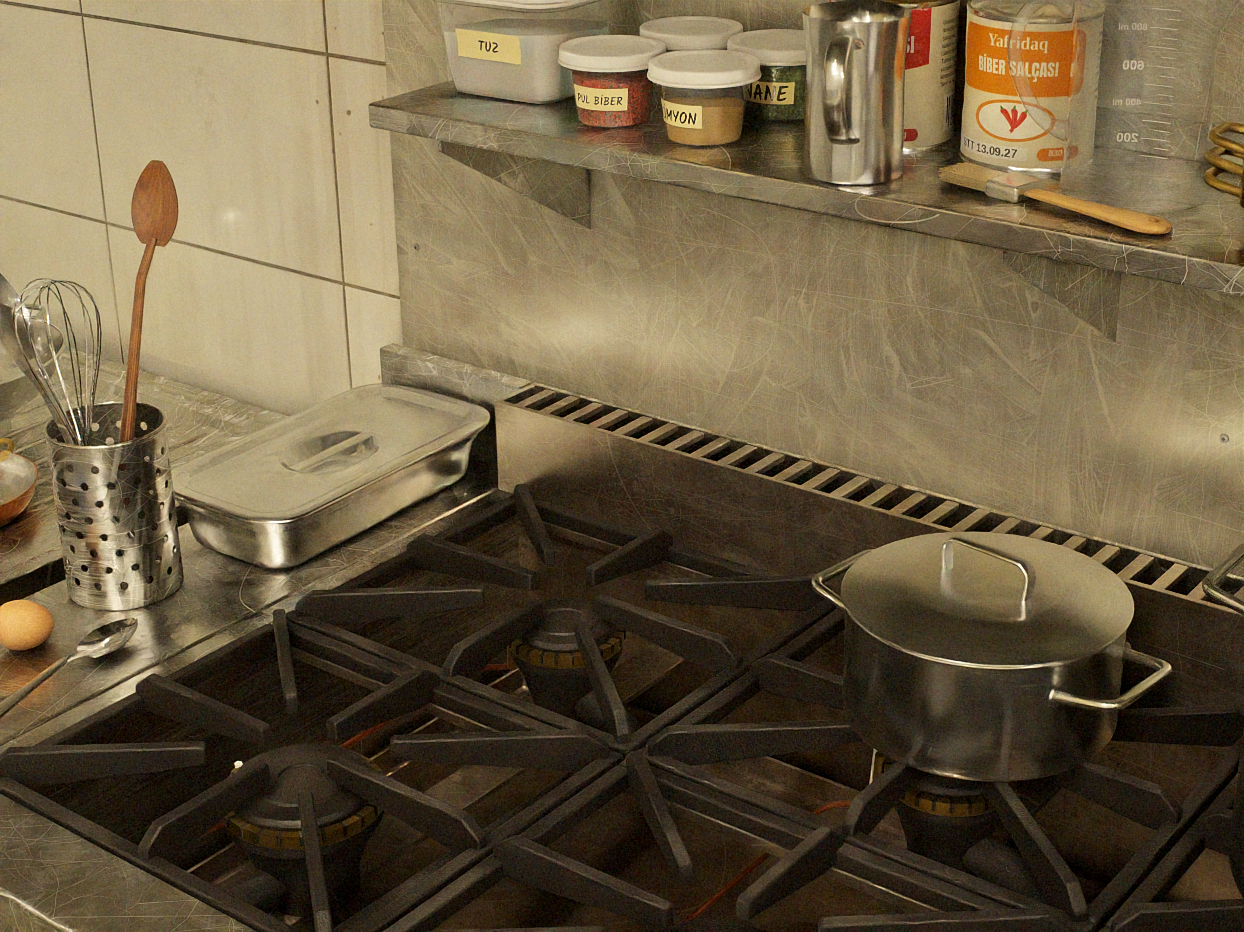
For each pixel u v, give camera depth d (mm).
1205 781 1487
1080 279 1528
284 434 1977
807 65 1460
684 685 1933
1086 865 1707
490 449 2049
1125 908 1347
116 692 1641
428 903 1365
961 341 1705
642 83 1624
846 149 1454
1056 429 1676
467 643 1658
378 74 2034
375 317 2157
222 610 1771
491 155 1776
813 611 1744
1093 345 1628
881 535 1724
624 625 1717
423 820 1449
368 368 2191
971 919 1306
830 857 1409
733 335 1855
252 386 2326
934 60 1523
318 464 1957
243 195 2225
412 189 2049
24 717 1606
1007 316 1669
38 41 2362
